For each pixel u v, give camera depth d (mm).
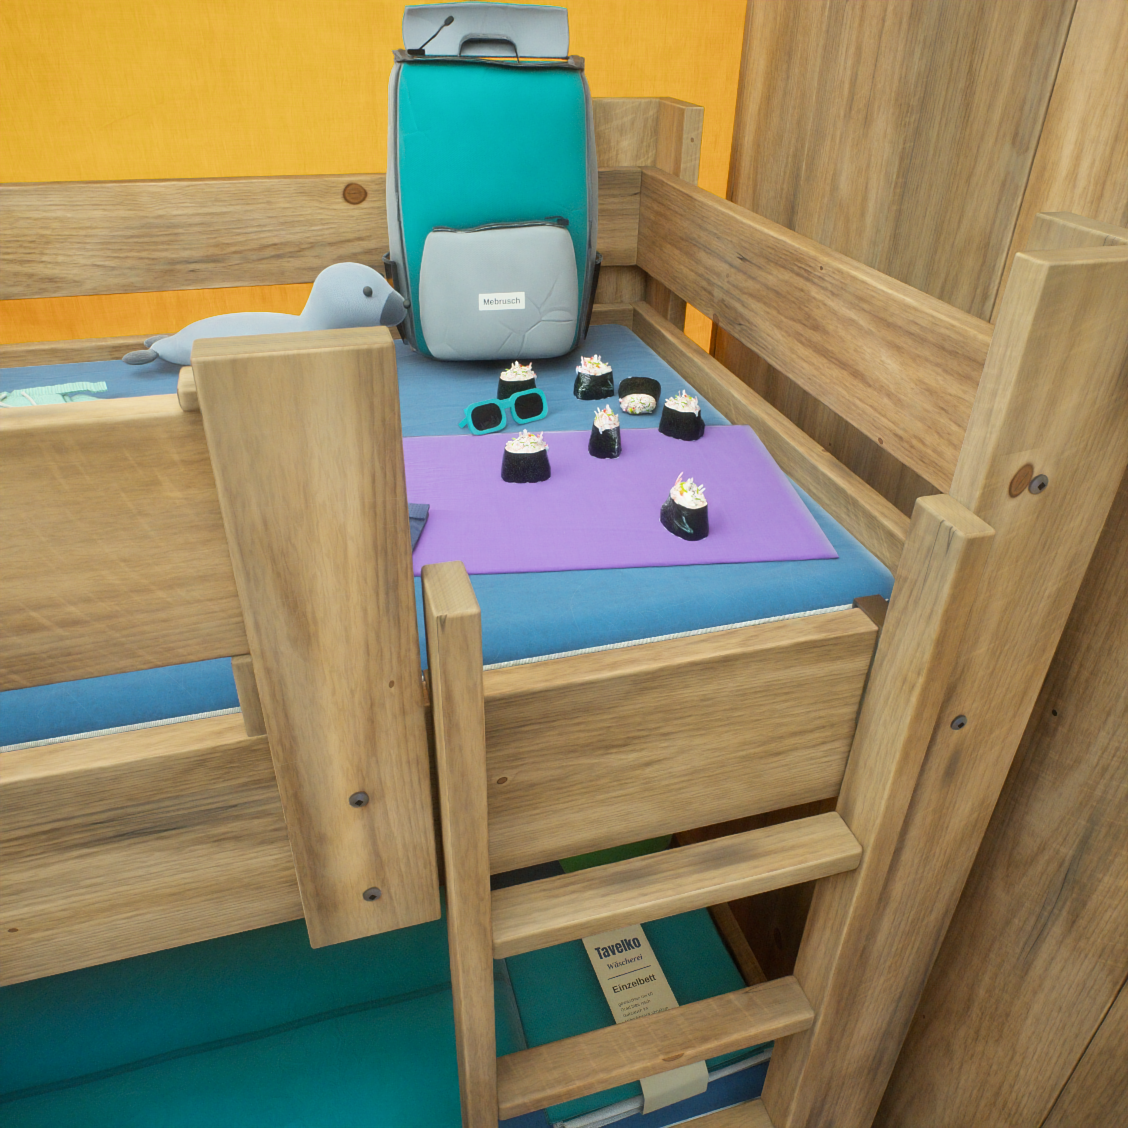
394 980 1233
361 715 587
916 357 798
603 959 1294
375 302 1088
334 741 592
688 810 783
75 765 584
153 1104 1086
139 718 651
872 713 752
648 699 699
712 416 1096
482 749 589
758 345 1070
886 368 841
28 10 1127
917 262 1018
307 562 519
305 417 475
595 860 1416
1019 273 582
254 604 523
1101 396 630
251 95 1261
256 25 1219
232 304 1388
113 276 1209
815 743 785
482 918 679
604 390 1129
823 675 743
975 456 643
